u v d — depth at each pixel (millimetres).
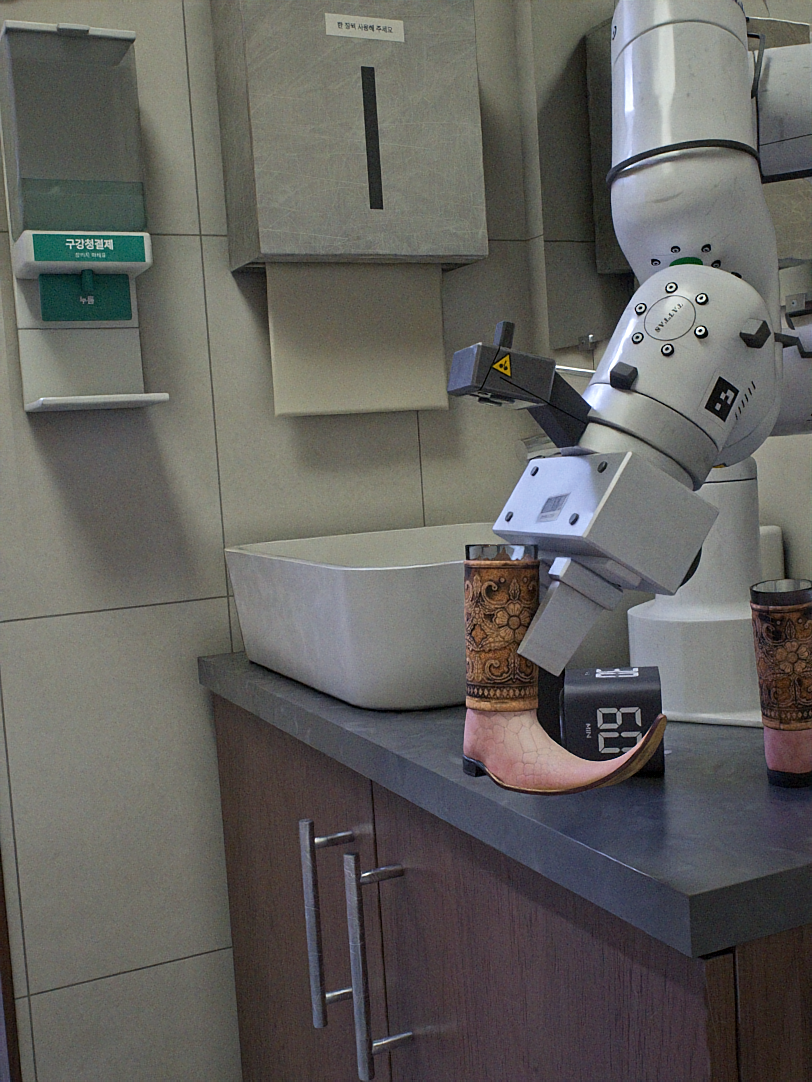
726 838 628
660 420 597
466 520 1480
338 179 1276
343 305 1357
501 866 745
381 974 943
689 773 752
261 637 1199
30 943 1279
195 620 1341
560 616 595
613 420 602
